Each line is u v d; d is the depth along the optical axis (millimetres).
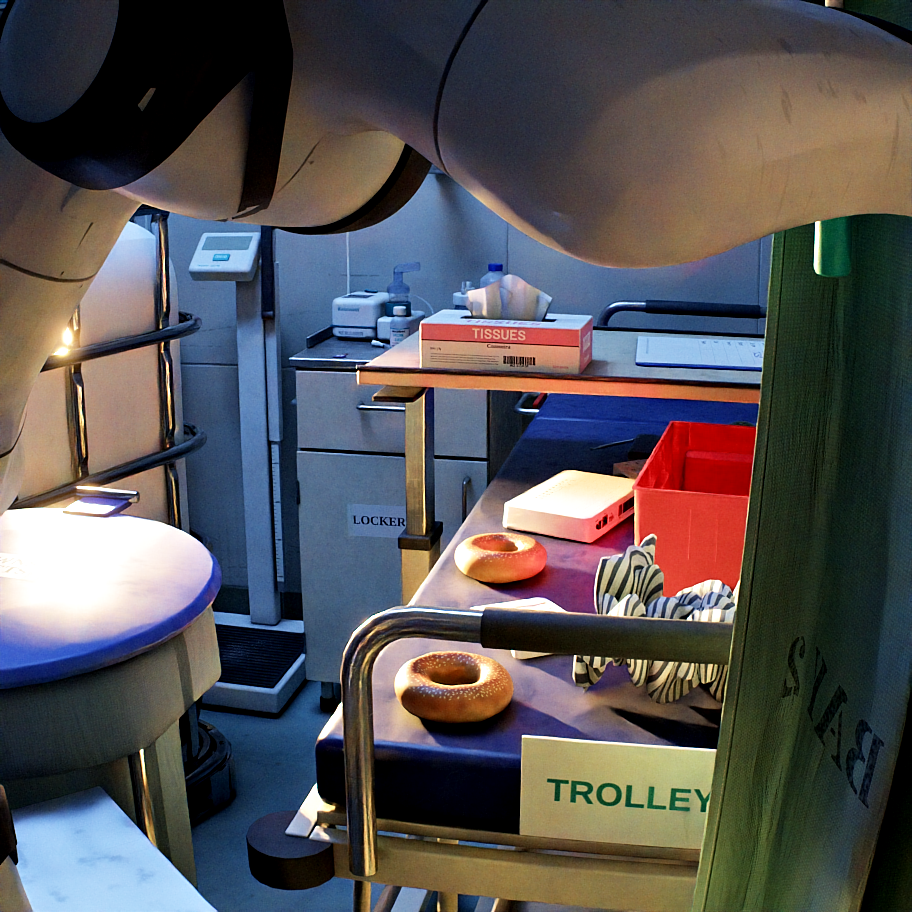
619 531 1528
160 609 1075
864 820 643
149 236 2096
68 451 1929
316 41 415
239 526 3235
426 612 907
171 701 1081
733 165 364
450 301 2961
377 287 2992
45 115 404
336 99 433
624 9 355
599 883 957
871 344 667
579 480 1634
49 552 1192
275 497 3019
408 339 1821
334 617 2683
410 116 405
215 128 428
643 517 1216
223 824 2301
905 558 616
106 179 427
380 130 464
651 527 1216
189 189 452
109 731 1017
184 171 439
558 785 929
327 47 414
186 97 404
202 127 424
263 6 398
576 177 367
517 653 1158
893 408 632
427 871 989
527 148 370
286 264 3028
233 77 403
